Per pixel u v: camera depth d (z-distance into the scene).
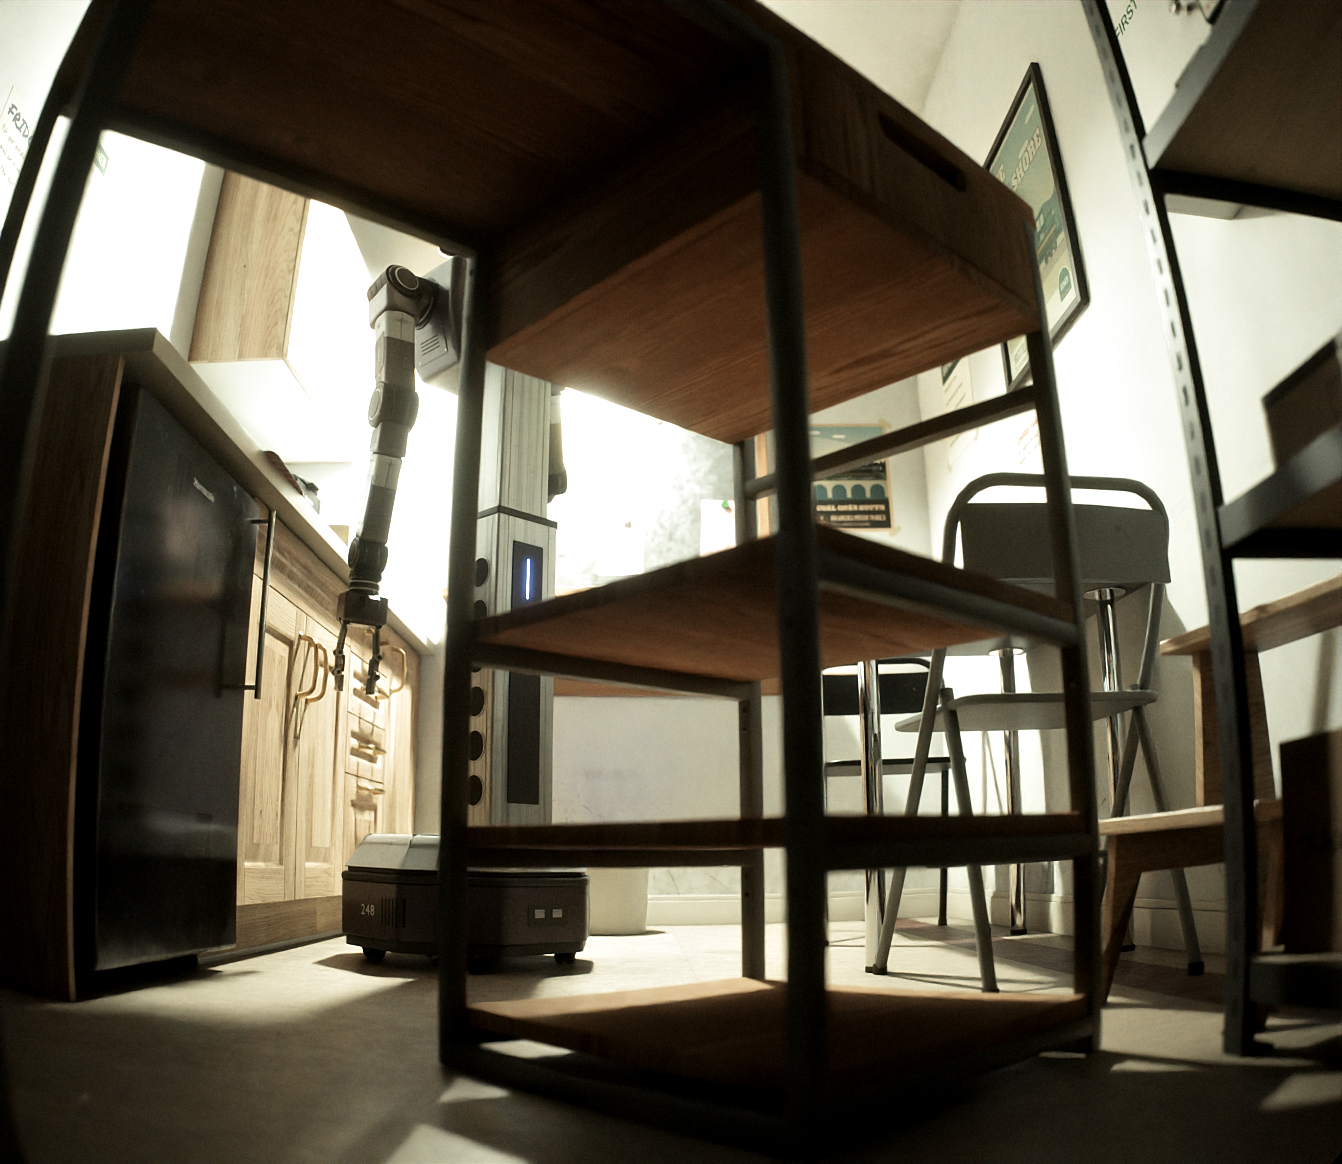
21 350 0.444
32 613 1.265
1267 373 1.558
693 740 3.480
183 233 2.781
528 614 1.083
